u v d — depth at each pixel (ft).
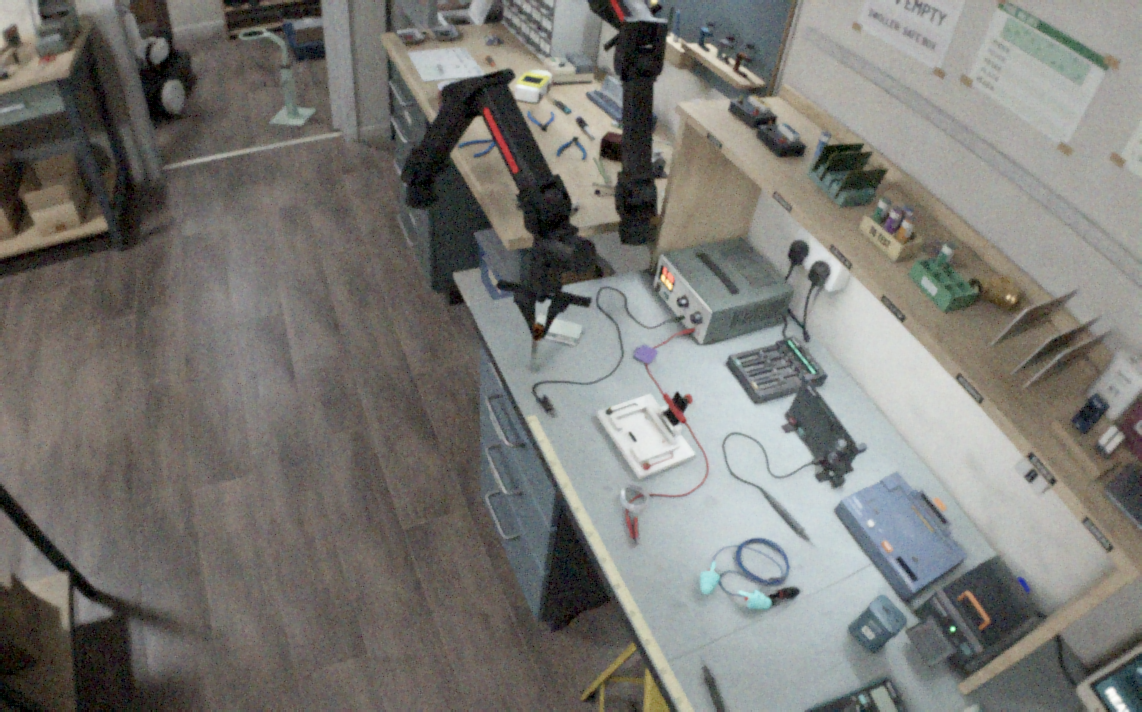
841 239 3.296
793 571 3.548
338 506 6.388
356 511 6.376
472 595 5.936
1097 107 2.611
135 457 6.432
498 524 5.244
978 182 3.359
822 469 4.046
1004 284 3.026
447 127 3.998
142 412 6.830
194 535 5.950
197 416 6.893
